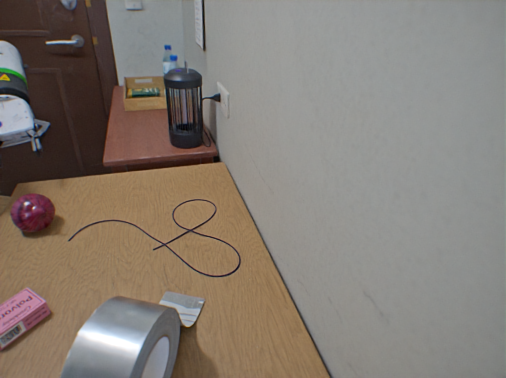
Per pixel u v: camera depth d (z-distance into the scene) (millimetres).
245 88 744
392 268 332
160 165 1084
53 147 1746
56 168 1806
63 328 520
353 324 418
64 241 686
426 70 264
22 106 810
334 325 468
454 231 257
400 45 287
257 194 752
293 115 515
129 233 717
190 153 1058
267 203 691
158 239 705
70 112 1682
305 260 537
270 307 572
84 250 667
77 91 1645
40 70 1549
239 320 547
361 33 335
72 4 1456
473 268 245
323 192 452
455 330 267
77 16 1490
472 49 225
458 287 259
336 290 450
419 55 269
